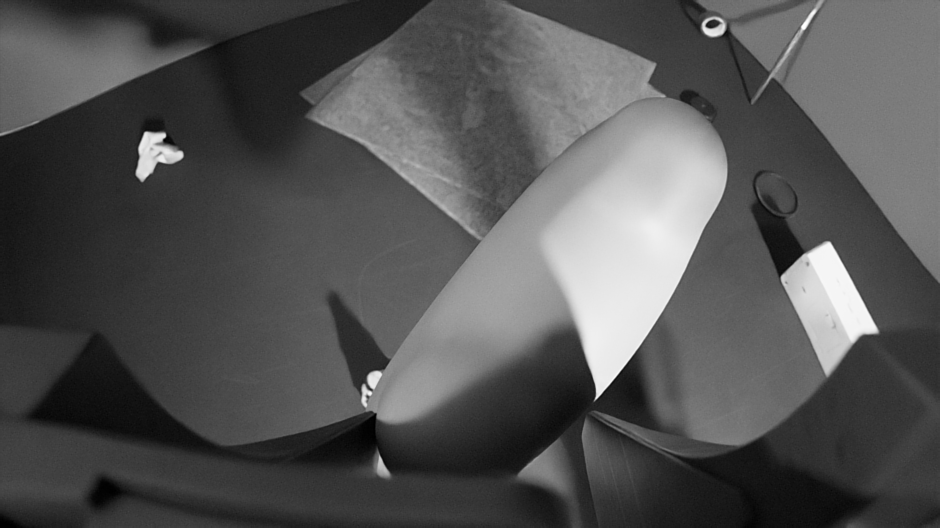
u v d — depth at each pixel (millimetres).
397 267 473
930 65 415
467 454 108
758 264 480
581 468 388
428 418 111
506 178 515
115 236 486
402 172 524
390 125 546
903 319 448
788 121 587
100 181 524
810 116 591
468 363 116
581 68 604
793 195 526
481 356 118
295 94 584
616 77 599
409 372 121
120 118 576
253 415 403
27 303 443
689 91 601
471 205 505
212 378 417
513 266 126
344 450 109
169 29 583
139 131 562
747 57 650
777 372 423
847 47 489
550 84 587
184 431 51
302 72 603
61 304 445
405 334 442
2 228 491
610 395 417
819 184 537
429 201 509
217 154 539
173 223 494
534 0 685
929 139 436
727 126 574
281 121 562
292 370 424
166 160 526
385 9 669
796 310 453
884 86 463
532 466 389
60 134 568
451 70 594
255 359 427
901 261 485
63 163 541
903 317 449
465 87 579
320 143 545
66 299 448
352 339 439
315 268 471
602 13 676
